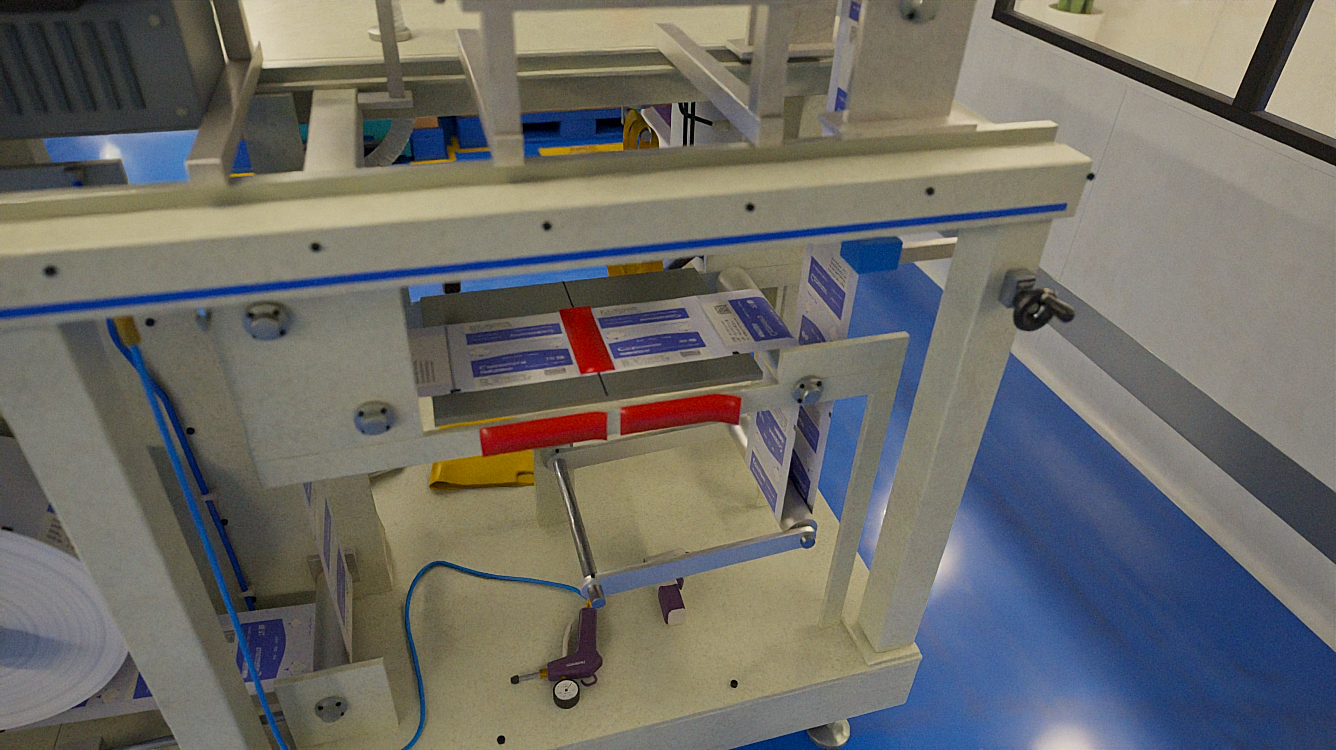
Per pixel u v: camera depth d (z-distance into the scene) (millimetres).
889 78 994
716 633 1599
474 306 1336
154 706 1335
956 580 2093
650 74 1315
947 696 1828
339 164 946
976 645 1938
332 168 936
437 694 1472
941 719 1783
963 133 1031
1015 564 2143
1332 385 1922
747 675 1528
